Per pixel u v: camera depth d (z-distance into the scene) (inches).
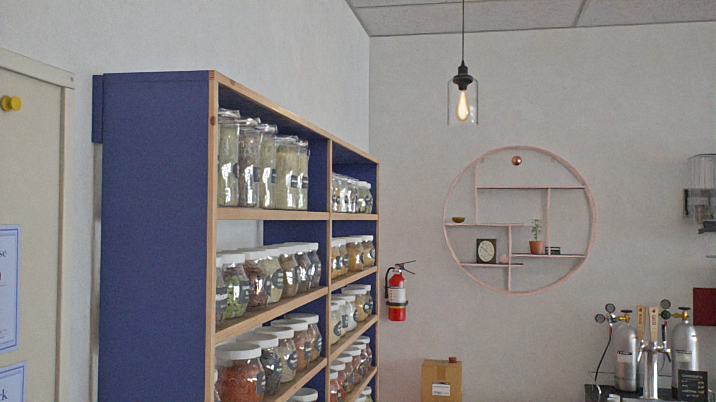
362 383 114.54
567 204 165.56
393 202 173.41
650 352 147.46
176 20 67.53
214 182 51.55
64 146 48.49
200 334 51.23
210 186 51.39
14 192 43.96
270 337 70.81
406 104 173.45
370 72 175.39
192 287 51.45
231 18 81.87
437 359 170.35
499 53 169.49
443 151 171.41
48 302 47.36
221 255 58.51
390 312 168.59
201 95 51.71
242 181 63.09
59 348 48.13
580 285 164.52
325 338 88.90
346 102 147.83
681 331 149.73
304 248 80.45
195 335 51.30
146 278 52.15
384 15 157.57
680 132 161.30
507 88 168.90
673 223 161.06
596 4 148.99
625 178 163.27
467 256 169.64
